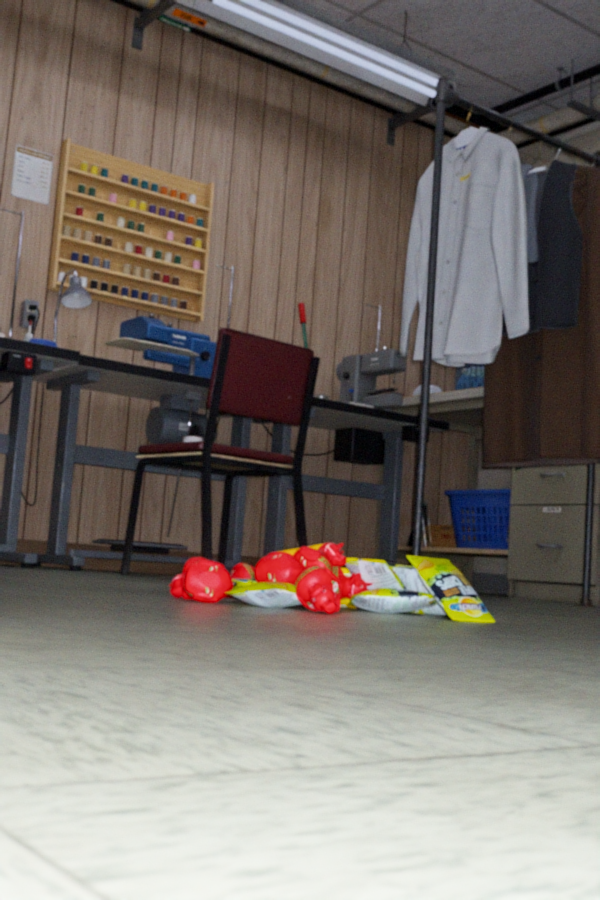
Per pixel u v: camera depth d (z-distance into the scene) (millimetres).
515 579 4345
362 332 5169
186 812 306
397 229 5338
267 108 4886
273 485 4459
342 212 5128
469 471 5476
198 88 4668
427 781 377
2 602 1349
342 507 5047
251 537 4729
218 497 4635
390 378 5265
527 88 5121
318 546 1974
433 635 1289
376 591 1839
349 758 413
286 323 4897
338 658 869
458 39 4695
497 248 3221
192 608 1556
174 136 4582
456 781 380
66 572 3353
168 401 4198
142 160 4482
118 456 4064
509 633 1459
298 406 3614
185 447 3430
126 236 4408
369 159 5247
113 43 4423
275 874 251
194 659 774
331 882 247
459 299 3272
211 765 379
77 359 3632
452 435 5504
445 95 3353
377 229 5257
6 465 3778
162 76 4558
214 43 4726
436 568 1830
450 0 4375
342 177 5137
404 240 5363
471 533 4815
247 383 3455
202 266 4598
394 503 4793
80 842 266
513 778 393
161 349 3991
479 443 5493
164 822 293
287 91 4960
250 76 4837
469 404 4687
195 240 4582
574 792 374
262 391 3502
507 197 3238
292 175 4956
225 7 3978
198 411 4252
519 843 296
